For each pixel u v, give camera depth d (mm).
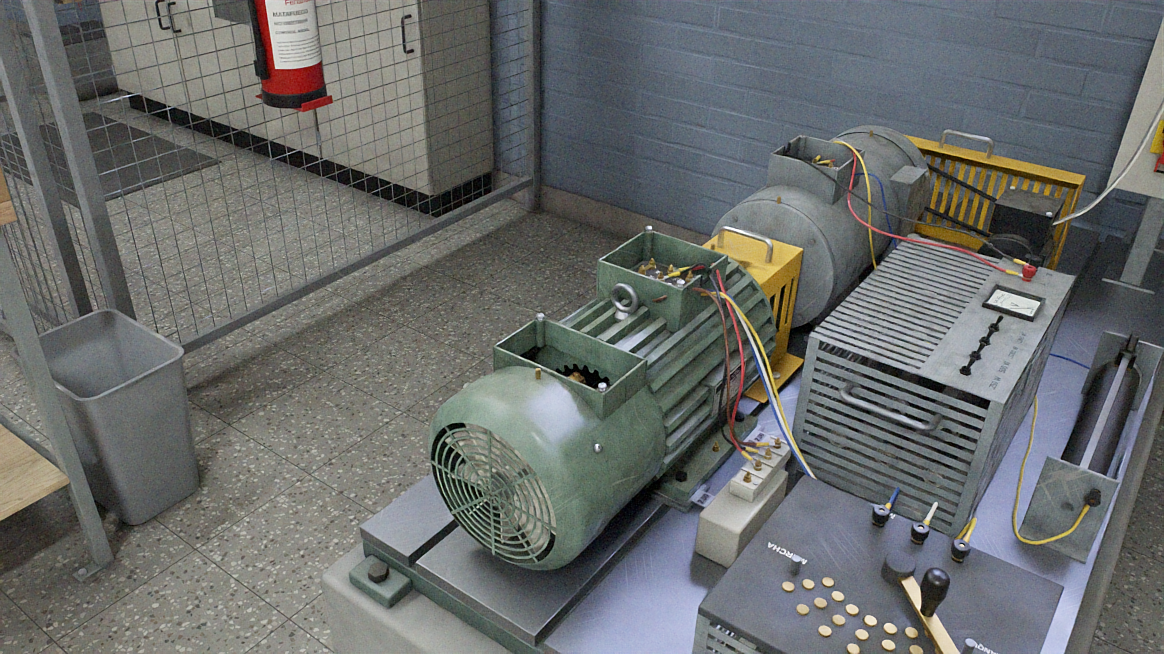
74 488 1734
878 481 1345
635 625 1128
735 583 963
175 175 3592
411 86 3046
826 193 1613
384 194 3428
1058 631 1131
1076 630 1208
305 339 2597
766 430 1467
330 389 2393
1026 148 2303
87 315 1997
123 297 2129
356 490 2063
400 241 2841
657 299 1233
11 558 1866
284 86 2120
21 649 1675
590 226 3269
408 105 3093
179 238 3128
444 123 3150
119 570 1845
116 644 1690
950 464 1207
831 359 1251
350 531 1953
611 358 1183
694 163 2914
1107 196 2237
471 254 3065
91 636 1704
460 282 2899
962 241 2053
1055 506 1244
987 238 1859
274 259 3009
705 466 1346
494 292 2848
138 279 2877
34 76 4451
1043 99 2233
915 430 1358
